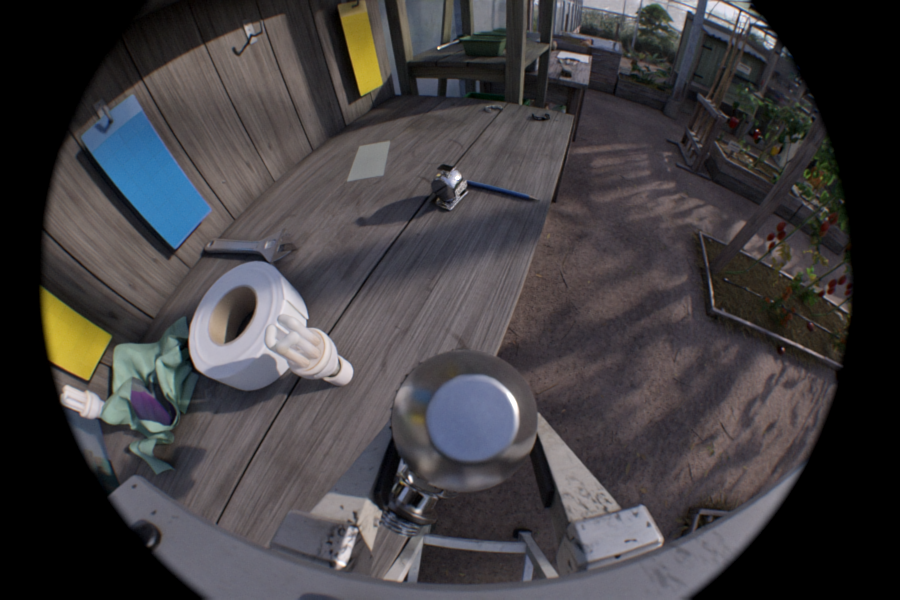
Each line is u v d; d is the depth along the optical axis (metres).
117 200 0.225
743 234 0.912
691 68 2.288
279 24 0.348
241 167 0.428
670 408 0.877
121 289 0.260
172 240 0.322
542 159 0.465
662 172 1.845
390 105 0.699
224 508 0.173
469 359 0.058
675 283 1.232
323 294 0.328
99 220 0.203
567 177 1.821
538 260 1.407
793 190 1.313
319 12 0.404
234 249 0.382
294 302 0.282
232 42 0.291
